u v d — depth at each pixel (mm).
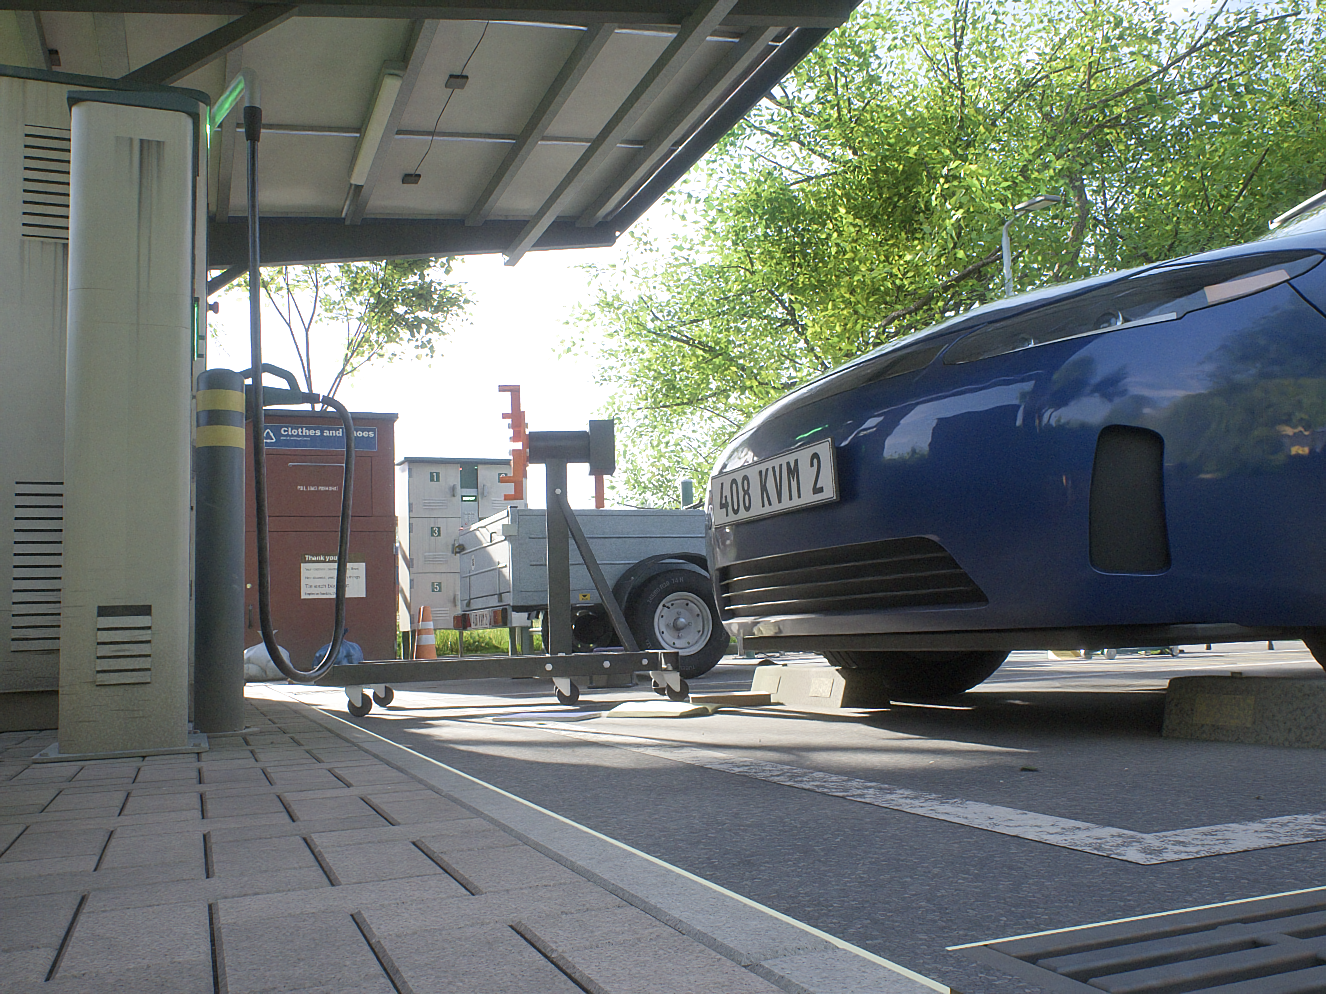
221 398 2859
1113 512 1775
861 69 14122
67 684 2309
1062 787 1391
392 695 3817
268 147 5968
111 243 2428
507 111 5879
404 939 800
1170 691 1958
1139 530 1764
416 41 4821
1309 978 641
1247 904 805
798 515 2226
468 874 1015
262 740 2584
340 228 6832
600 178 6960
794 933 772
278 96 5423
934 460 1925
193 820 1401
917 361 2050
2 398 3309
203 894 972
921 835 1110
